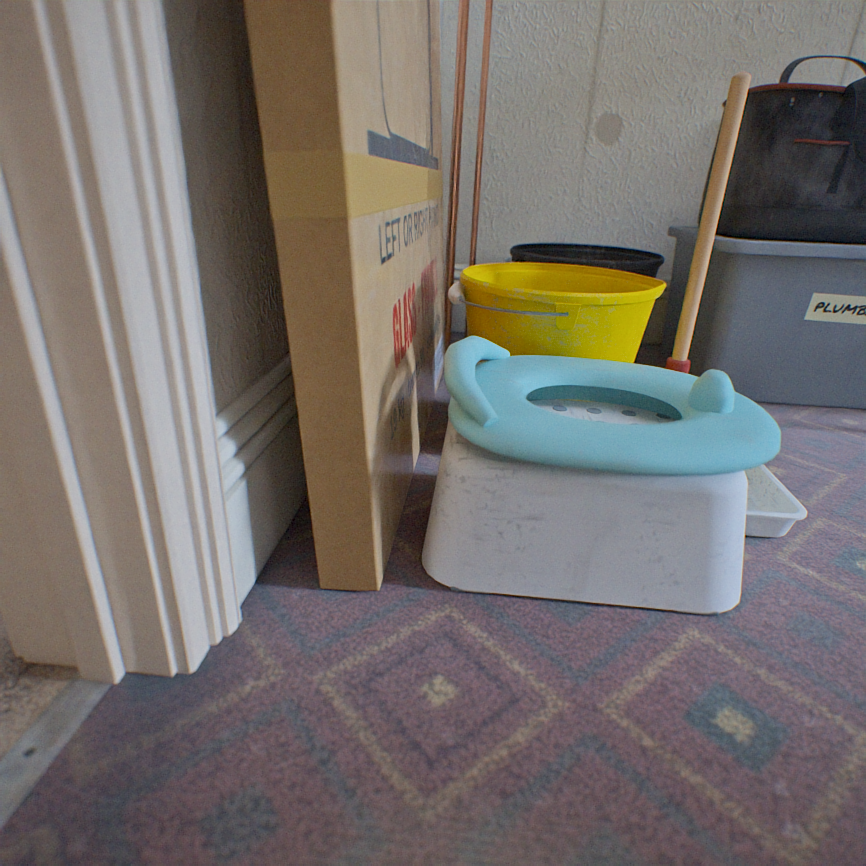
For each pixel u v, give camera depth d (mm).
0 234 320
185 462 429
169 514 415
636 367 692
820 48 1251
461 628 530
